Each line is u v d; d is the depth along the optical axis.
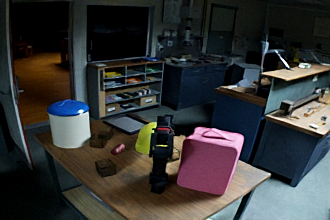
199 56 5.088
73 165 1.430
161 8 4.040
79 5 3.163
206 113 4.408
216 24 5.043
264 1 5.691
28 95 4.788
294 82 2.745
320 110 2.752
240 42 5.685
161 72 4.261
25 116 3.840
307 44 5.525
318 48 5.207
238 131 2.808
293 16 5.517
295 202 2.247
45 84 5.543
